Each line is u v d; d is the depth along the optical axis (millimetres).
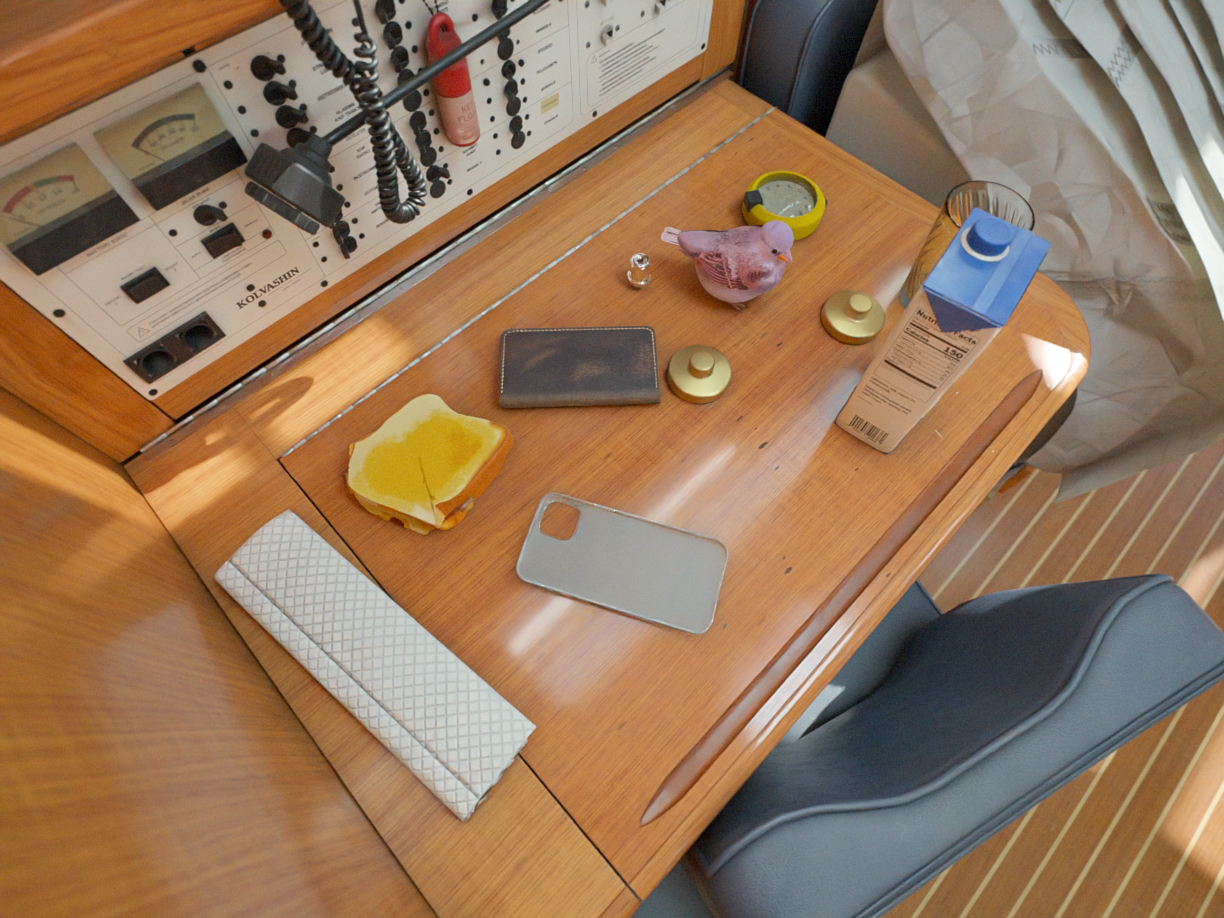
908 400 502
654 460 569
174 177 428
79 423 512
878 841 430
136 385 523
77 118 379
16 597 283
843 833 432
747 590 518
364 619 489
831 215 700
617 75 681
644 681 487
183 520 542
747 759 464
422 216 620
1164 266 606
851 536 539
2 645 251
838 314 624
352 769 459
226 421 584
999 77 622
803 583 521
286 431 580
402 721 458
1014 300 412
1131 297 645
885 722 591
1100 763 1169
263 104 449
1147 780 1156
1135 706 469
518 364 591
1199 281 596
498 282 657
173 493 553
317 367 610
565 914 422
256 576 504
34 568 314
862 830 433
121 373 507
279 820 338
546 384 582
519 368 589
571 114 671
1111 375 710
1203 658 480
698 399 587
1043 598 593
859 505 551
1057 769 453
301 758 426
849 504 551
